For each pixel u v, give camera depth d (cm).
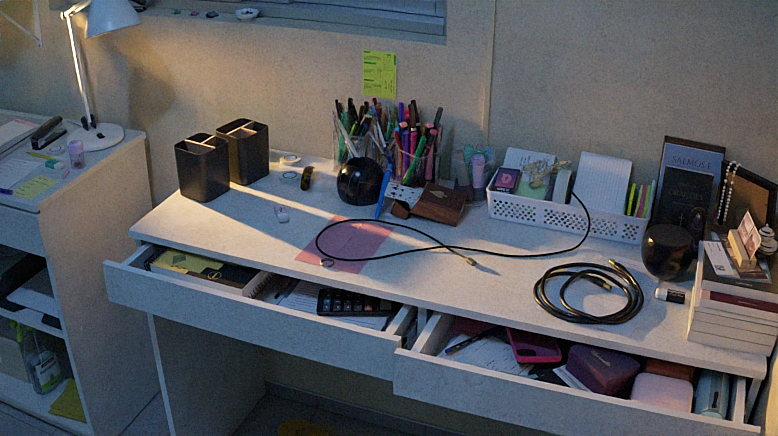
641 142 160.8
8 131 199.1
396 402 217.3
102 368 203.5
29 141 199.2
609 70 156.6
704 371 132.0
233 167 176.2
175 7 194.1
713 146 154.5
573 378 133.8
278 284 162.6
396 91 176.1
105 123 202.8
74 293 188.0
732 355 126.8
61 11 200.0
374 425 222.9
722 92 149.6
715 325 127.5
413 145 167.7
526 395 126.6
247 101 191.3
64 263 182.6
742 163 154.2
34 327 192.9
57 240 178.8
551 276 146.8
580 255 153.7
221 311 147.2
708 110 152.3
